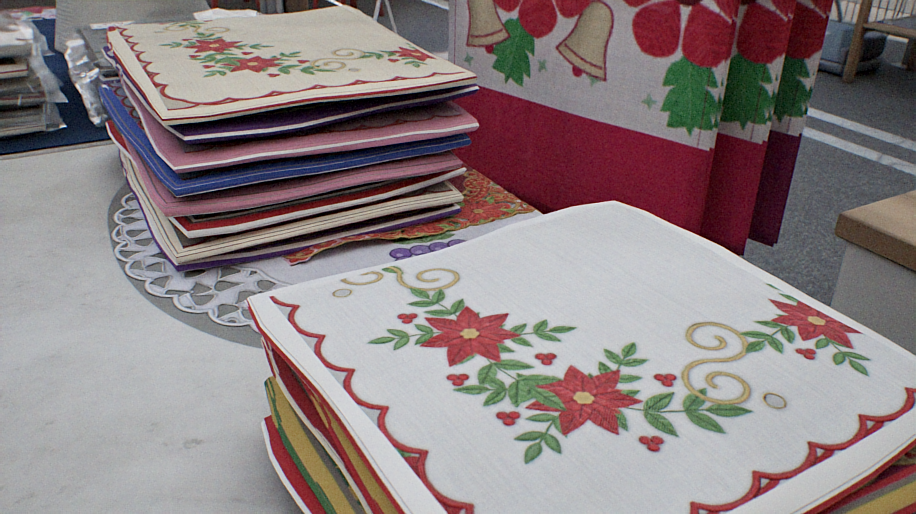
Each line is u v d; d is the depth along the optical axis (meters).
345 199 0.701
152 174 0.684
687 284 0.447
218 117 0.606
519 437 0.331
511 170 1.032
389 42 0.789
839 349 0.396
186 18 1.214
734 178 0.896
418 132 0.690
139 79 0.661
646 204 0.905
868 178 2.919
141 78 0.662
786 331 0.408
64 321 0.600
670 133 0.854
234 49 0.739
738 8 0.769
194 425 0.499
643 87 0.857
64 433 0.489
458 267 0.464
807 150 3.171
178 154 0.618
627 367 0.376
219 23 0.843
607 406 0.350
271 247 0.691
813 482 0.319
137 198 0.776
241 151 0.626
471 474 0.312
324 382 0.367
